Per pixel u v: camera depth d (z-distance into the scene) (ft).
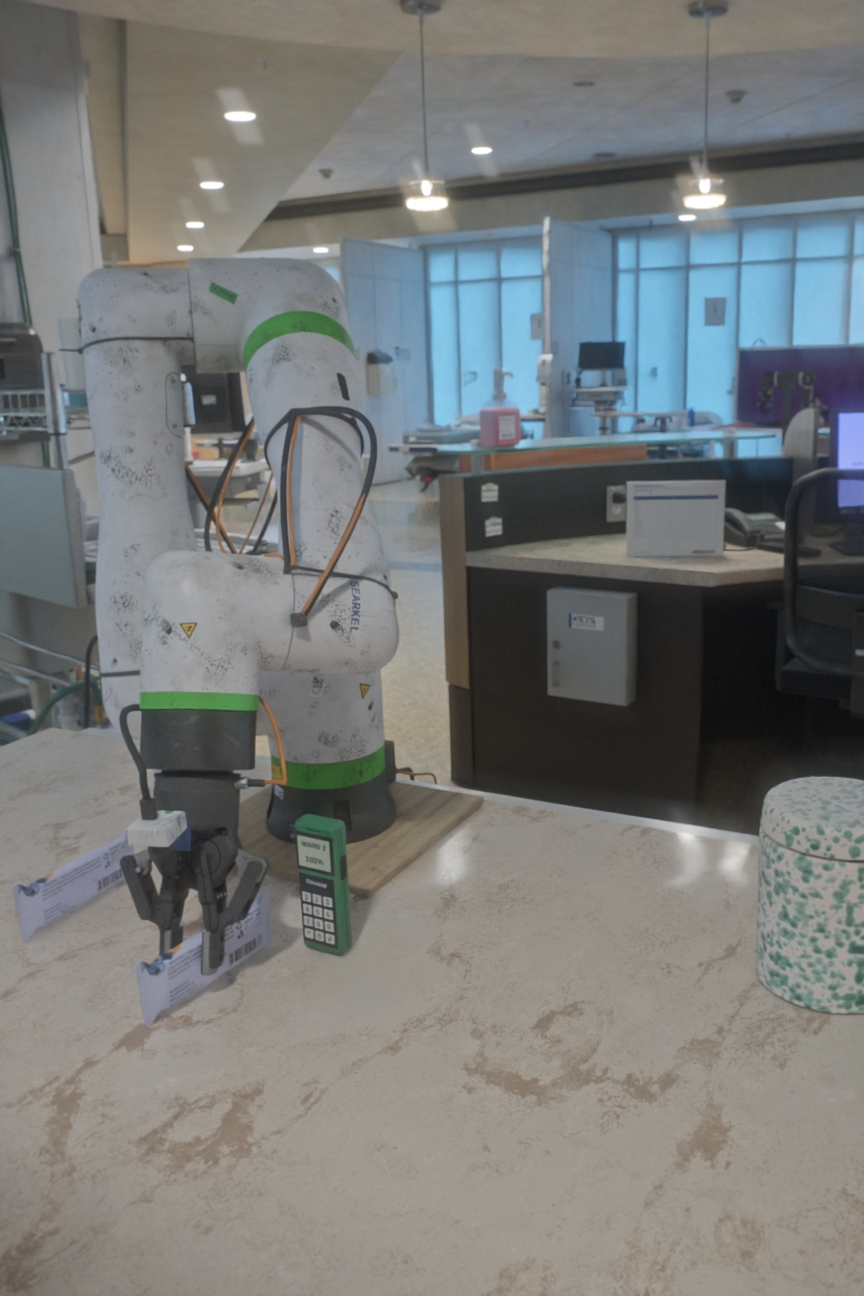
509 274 42.568
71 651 8.592
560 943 3.390
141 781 2.858
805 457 11.563
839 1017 2.962
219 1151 2.511
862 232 36.348
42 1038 2.962
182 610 3.027
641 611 10.018
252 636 3.103
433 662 16.434
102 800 4.639
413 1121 2.597
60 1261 2.201
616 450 26.850
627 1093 2.677
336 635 3.201
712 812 10.663
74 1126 2.606
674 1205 2.311
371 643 3.255
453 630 11.205
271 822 4.154
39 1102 2.696
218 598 3.050
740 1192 2.342
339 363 3.772
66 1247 2.237
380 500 37.372
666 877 3.809
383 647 3.282
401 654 16.947
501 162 36.601
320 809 4.042
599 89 27.229
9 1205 2.356
